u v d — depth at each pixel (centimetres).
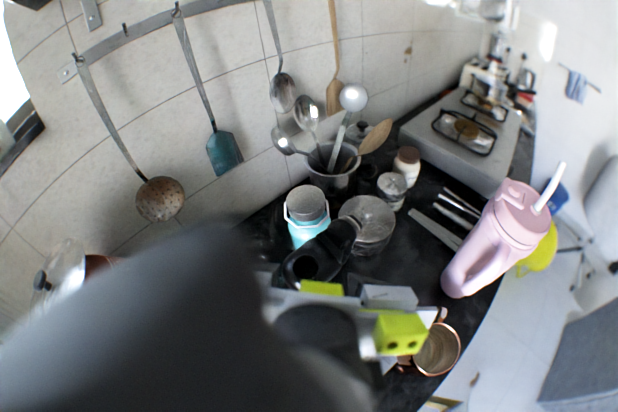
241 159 44.4
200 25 26.4
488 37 111.0
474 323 33.3
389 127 35.6
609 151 58.6
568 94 73.7
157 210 36.8
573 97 72.0
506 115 65.8
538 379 54.1
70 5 10.3
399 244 48.7
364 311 14.7
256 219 58.0
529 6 65.2
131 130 28.5
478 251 26.9
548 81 88.4
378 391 8.3
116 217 33.1
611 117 47.6
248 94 40.0
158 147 33.5
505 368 69.7
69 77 16.3
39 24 7.9
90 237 30.1
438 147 56.0
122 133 27.5
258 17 31.5
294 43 39.3
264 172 54.3
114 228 33.6
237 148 42.4
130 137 28.9
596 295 64.4
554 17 53.3
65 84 16.5
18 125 16.8
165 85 28.7
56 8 8.7
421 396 26.5
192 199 44.2
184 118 34.2
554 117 98.0
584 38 40.5
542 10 58.2
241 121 42.5
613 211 43.7
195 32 26.7
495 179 45.5
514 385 59.8
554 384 39.1
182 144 36.5
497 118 65.9
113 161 28.5
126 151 26.5
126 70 22.9
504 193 21.6
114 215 32.6
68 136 20.5
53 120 17.4
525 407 45.9
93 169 26.2
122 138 27.9
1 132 10.5
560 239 110.1
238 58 34.3
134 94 25.8
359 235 44.3
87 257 22.6
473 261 28.3
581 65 55.1
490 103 65.3
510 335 81.9
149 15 20.2
